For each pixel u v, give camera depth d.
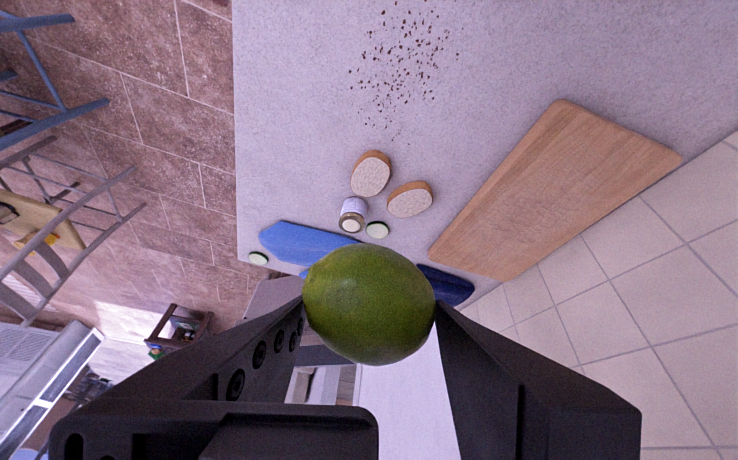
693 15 0.249
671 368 0.311
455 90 0.315
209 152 1.490
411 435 0.780
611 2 0.248
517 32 0.270
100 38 1.110
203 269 2.466
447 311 0.113
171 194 1.765
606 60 0.281
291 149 0.394
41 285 1.262
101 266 2.588
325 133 0.370
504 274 0.547
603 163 0.345
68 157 1.603
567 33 0.267
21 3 1.043
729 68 0.277
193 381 0.058
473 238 0.474
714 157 0.332
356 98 0.331
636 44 0.269
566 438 0.053
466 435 0.089
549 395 0.057
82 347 3.908
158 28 1.066
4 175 1.763
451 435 0.627
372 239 0.533
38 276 1.229
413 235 0.514
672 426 0.296
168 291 2.882
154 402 0.051
